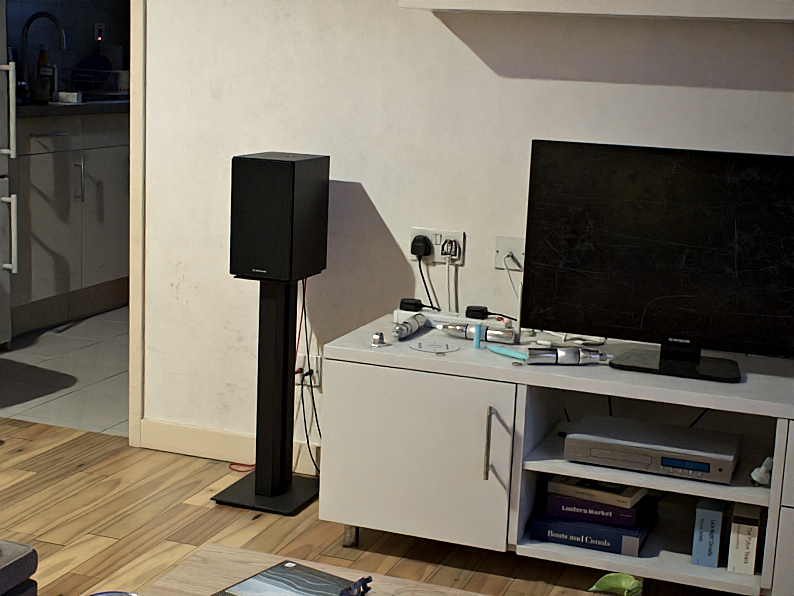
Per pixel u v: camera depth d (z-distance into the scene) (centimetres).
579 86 317.4
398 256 341.3
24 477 348.4
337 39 337.3
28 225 495.8
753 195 277.6
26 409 411.8
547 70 319.5
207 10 348.8
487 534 291.0
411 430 293.3
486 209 330.8
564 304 296.1
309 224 326.2
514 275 331.1
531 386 286.7
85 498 334.6
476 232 332.7
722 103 306.4
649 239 286.9
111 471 356.3
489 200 330.1
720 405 268.1
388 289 343.8
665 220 285.0
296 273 321.9
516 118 324.2
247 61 347.2
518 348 303.0
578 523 291.7
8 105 482.6
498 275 332.6
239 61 348.0
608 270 291.2
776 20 283.1
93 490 340.7
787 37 299.0
